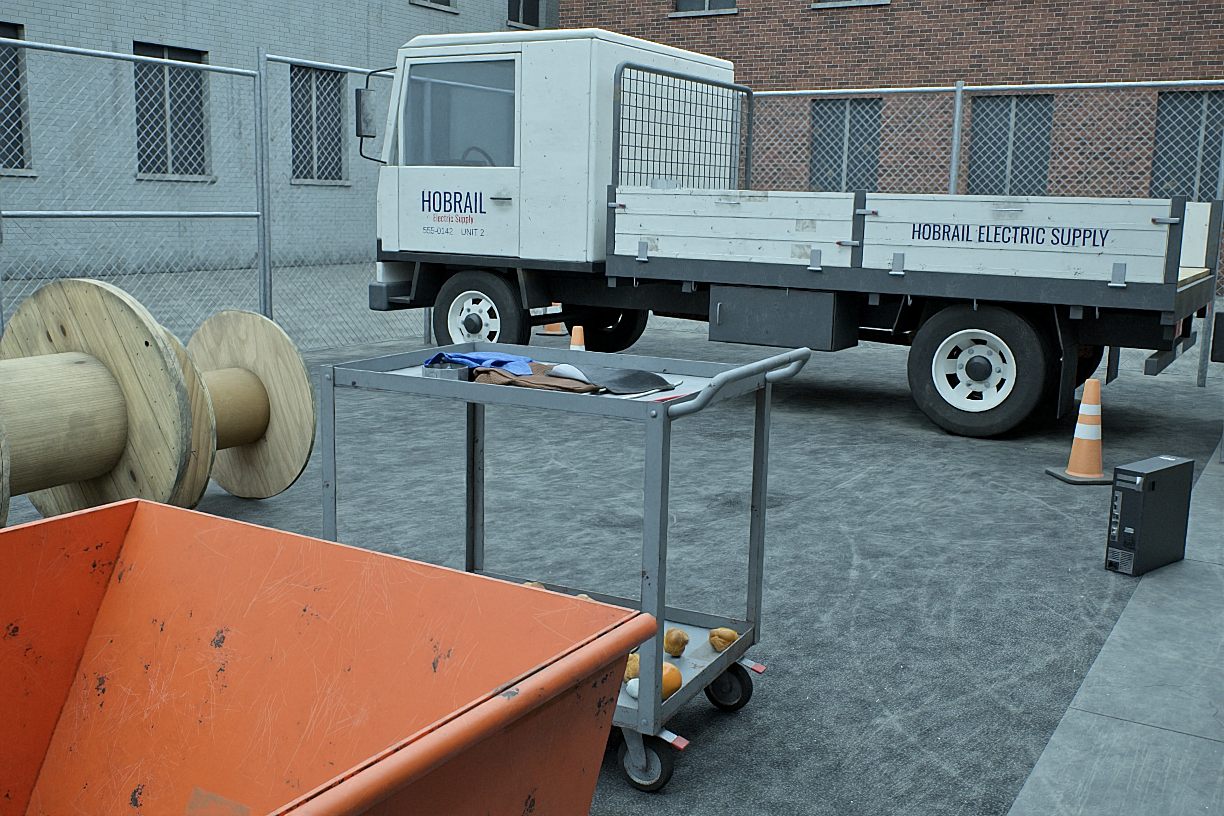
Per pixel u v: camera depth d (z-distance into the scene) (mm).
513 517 4630
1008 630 3526
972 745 2768
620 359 3005
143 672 1351
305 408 4559
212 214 7850
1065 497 5167
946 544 4406
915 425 6770
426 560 4062
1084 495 5212
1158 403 7753
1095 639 3470
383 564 1248
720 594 3785
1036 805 2497
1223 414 7391
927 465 5736
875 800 2502
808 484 5291
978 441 6353
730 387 2613
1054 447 6243
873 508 4901
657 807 2451
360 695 1206
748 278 6890
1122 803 2515
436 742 835
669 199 7083
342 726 1204
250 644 1294
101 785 1323
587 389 2585
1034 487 5338
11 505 4627
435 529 4439
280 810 733
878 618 3601
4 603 1314
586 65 7303
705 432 6417
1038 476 5559
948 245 6271
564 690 971
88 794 1328
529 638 1140
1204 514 4935
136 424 3952
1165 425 6963
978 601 3779
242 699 1274
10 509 4569
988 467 5725
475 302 8178
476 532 3286
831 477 5436
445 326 8228
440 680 1169
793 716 2901
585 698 1032
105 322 3952
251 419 4585
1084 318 6497
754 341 6951
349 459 5563
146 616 1378
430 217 8082
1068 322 6302
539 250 7658
